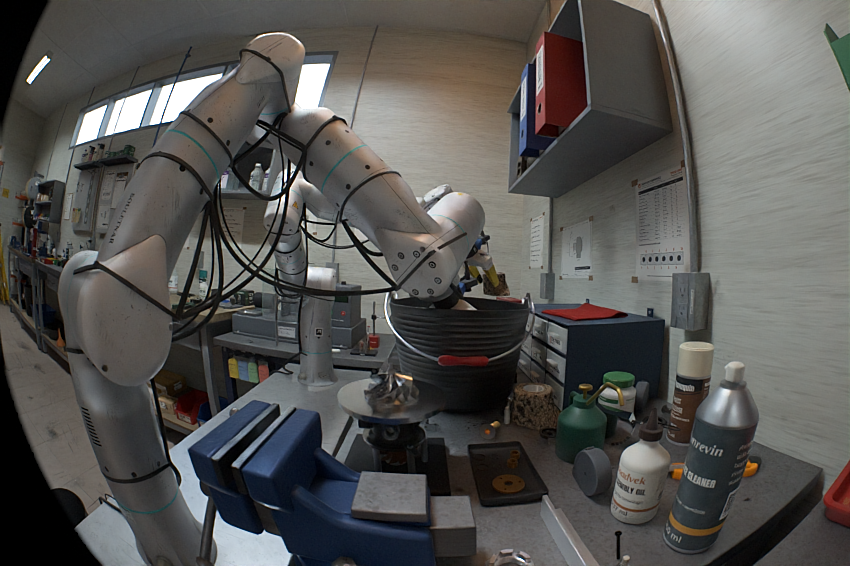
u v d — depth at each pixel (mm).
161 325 170
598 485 308
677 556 183
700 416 229
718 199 561
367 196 410
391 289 444
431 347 586
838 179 293
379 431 347
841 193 289
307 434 209
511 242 2021
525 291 1895
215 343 1016
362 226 428
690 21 581
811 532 115
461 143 2002
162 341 168
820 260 328
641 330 670
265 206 1663
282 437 185
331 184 402
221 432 155
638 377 660
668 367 667
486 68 2093
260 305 1369
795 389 334
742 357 463
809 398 302
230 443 147
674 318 615
